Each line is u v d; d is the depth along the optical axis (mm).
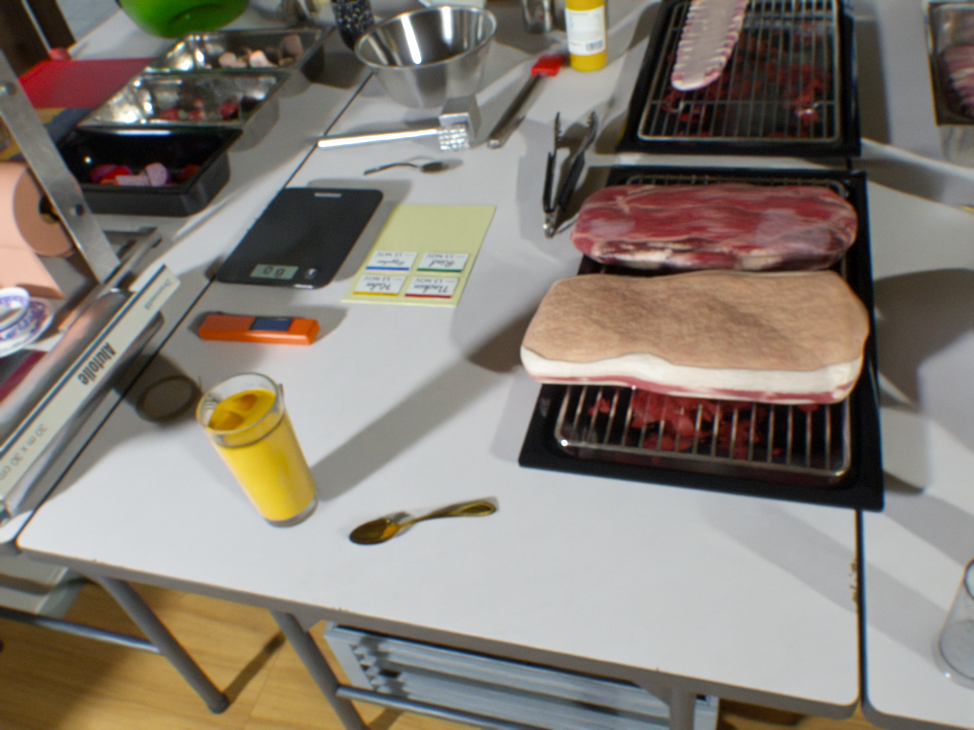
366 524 787
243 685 1500
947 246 959
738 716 1339
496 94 1386
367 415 899
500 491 802
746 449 792
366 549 776
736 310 815
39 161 998
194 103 1485
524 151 1242
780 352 768
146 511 847
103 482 884
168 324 1065
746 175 1088
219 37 1598
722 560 715
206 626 1598
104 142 1360
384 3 1754
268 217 1180
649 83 1314
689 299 841
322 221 1152
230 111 1421
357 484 833
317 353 983
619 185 1118
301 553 783
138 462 898
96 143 1365
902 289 920
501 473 817
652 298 859
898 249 968
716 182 1100
